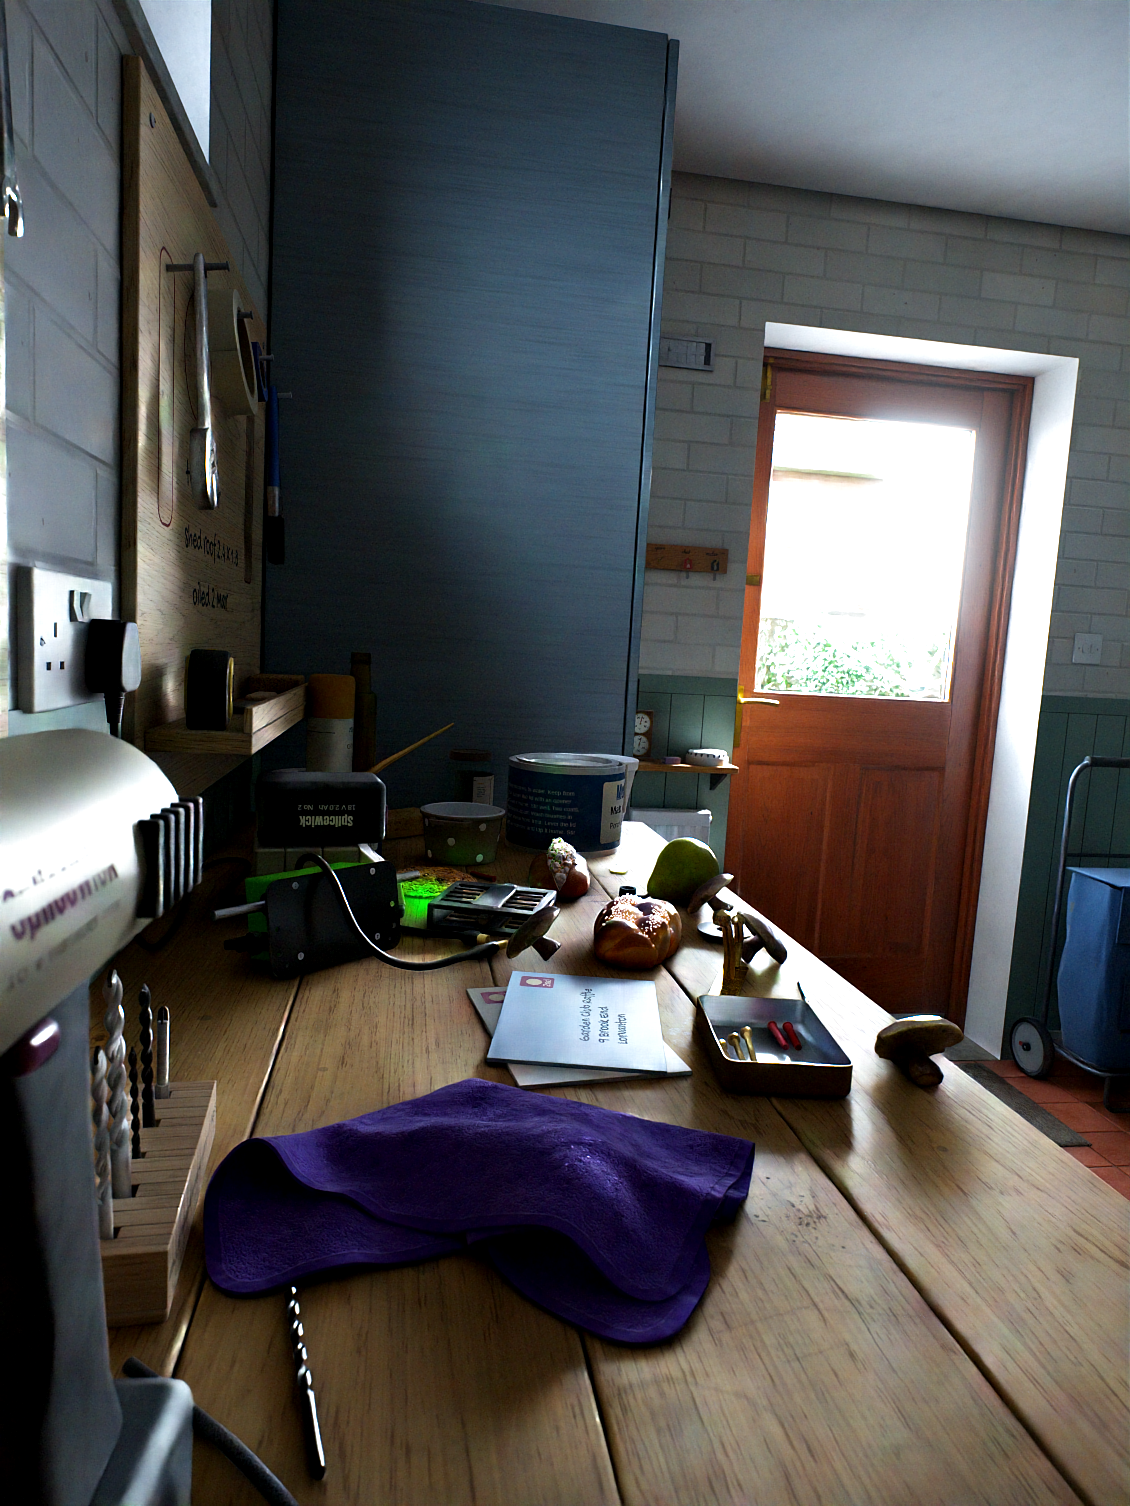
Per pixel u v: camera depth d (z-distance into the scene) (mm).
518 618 1487
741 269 2436
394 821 1232
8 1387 196
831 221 2457
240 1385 327
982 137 2157
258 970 731
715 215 2409
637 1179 431
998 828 2883
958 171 2309
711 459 2482
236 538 1132
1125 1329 381
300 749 1458
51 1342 204
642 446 1497
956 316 2540
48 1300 202
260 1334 352
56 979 177
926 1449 317
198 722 782
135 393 715
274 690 1186
